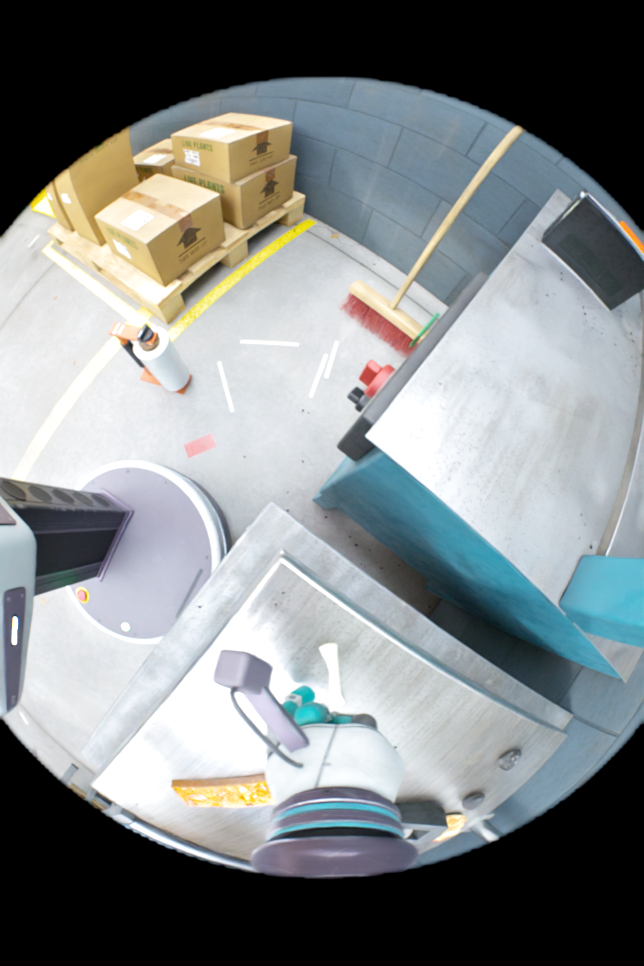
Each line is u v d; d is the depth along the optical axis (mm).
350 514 737
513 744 268
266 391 1113
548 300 339
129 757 214
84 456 1001
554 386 320
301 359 1142
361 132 676
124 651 943
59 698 853
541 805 208
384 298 1069
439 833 181
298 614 259
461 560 413
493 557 313
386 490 379
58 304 1036
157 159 818
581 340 340
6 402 961
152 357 784
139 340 733
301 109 627
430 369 298
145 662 305
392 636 268
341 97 505
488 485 292
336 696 247
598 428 326
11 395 968
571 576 297
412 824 197
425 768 253
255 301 1147
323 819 76
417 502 338
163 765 220
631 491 327
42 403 991
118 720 287
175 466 1045
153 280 959
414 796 246
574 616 273
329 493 684
